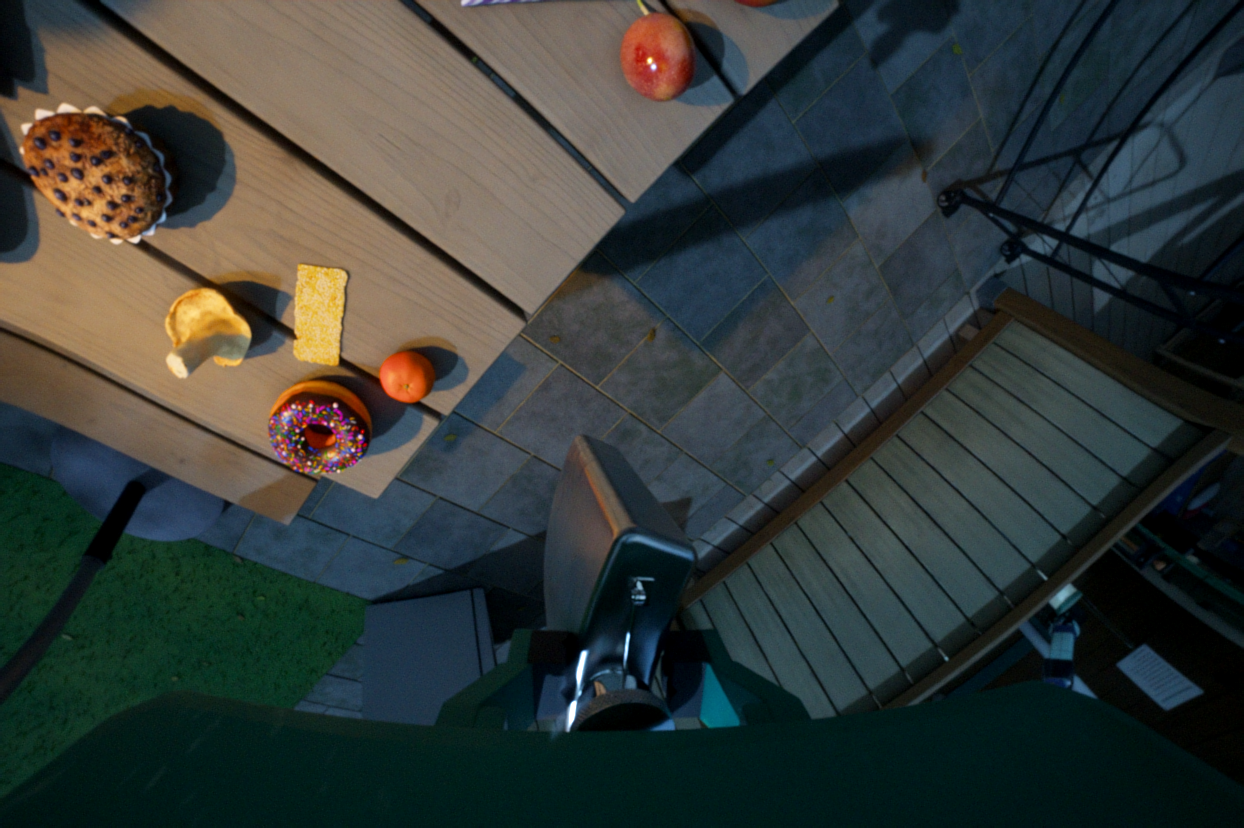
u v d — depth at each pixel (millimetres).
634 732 82
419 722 1406
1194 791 56
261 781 61
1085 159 1481
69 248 317
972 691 2783
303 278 404
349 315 439
